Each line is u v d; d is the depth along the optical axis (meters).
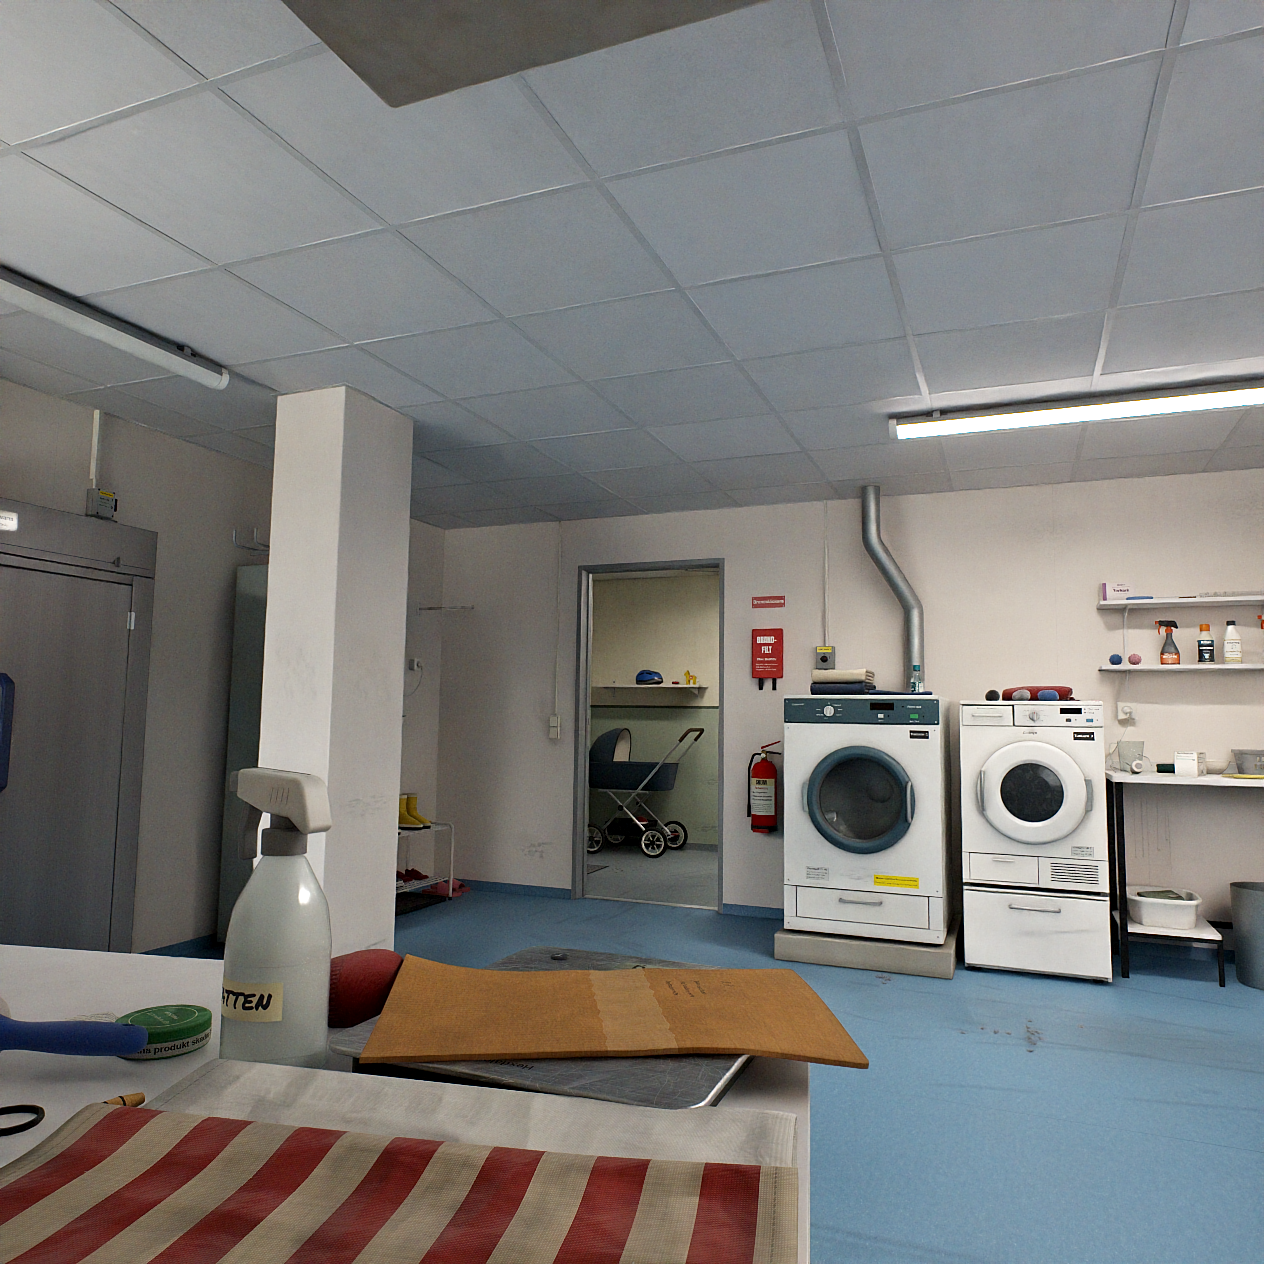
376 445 3.806
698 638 8.222
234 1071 0.601
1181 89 1.880
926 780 4.250
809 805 4.401
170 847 4.281
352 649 3.639
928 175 2.188
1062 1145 2.500
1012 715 4.268
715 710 8.100
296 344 3.243
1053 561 4.924
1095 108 1.942
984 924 4.222
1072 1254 1.986
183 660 4.372
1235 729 4.541
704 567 5.757
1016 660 4.948
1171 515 4.733
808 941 4.345
